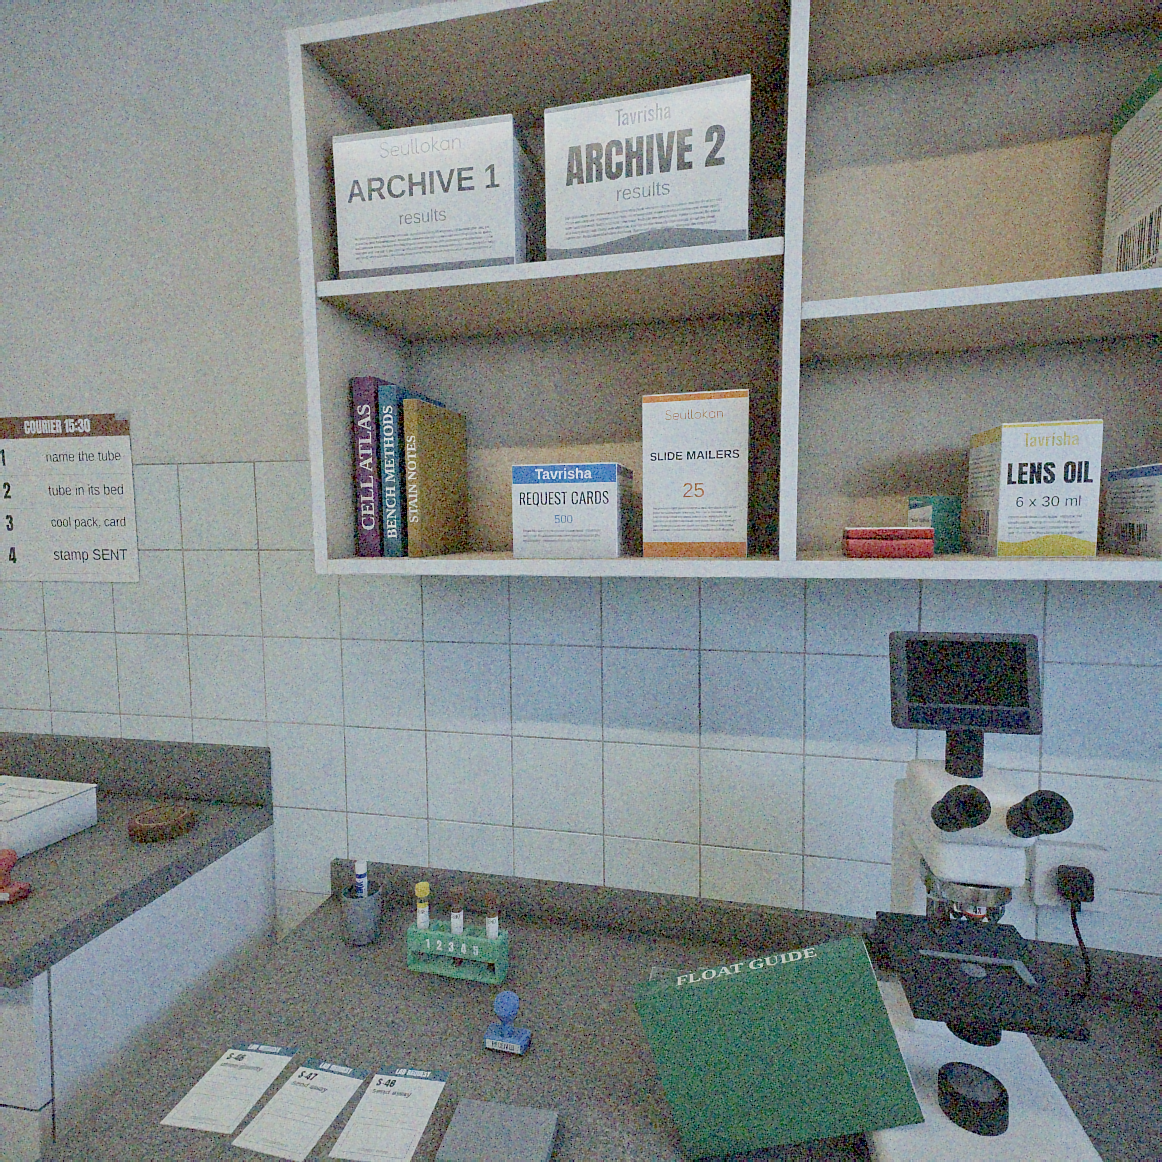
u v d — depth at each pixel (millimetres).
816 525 1076
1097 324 886
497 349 1168
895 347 977
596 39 924
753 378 1080
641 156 873
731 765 1141
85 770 1414
